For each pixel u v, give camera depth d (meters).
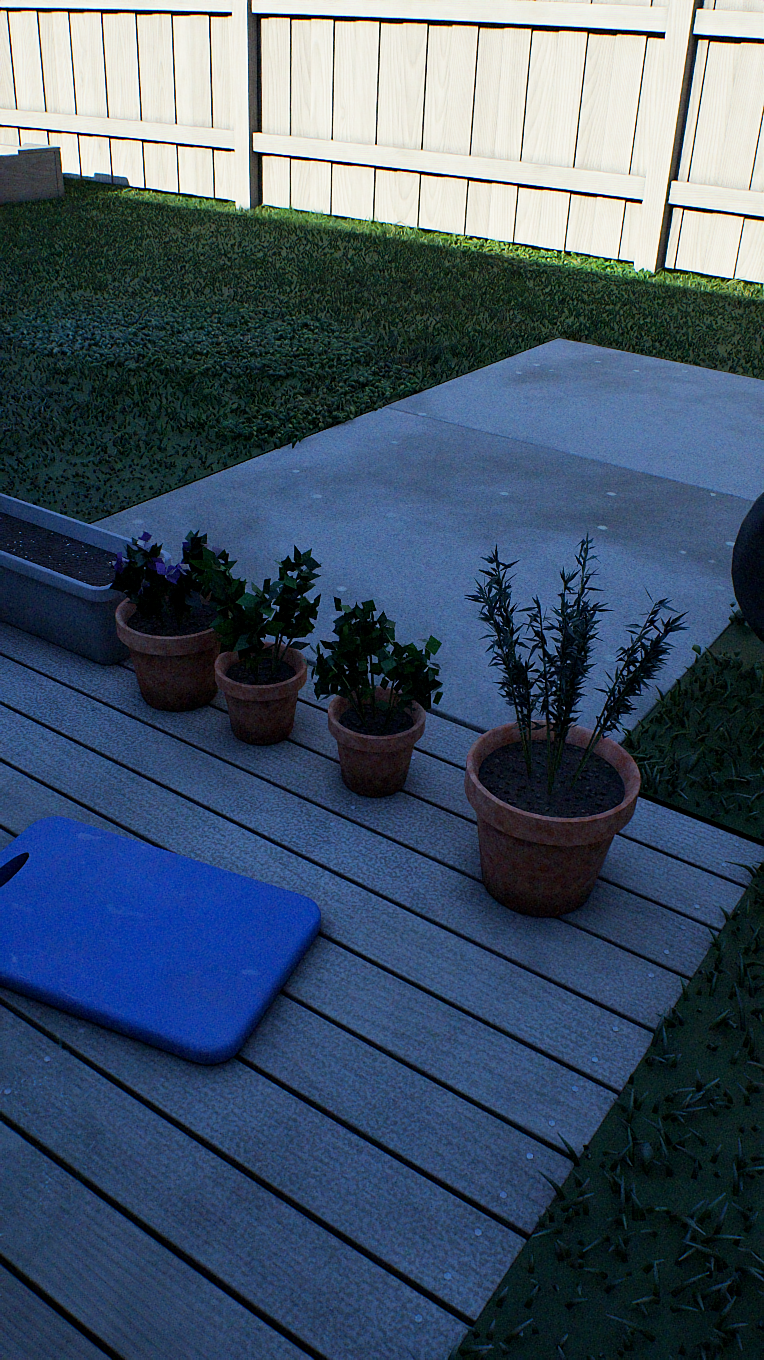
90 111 6.312
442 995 1.192
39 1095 1.056
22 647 1.791
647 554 2.213
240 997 1.139
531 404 3.052
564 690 1.138
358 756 1.446
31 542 1.833
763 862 1.377
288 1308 0.889
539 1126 1.052
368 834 1.421
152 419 2.804
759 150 4.410
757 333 3.936
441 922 1.288
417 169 5.243
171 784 1.493
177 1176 0.989
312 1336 0.870
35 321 3.590
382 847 1.400
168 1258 0.921
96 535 1.841
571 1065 1.118
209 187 6.039
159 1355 0.850
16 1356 0.842
